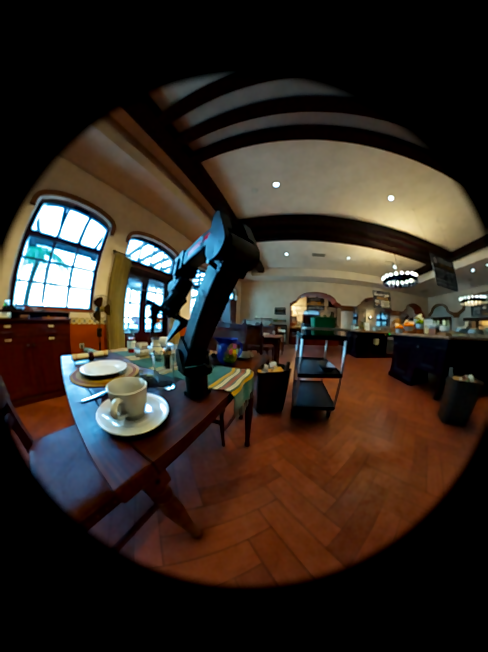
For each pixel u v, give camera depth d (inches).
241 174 66.89
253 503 14.36
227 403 13.68
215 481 19.92
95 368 12.07
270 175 66.55
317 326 46.49
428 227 41.95
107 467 2.40
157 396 10.25
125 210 56.59
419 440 13.94
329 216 102.62
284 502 14.01
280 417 50.16
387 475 11.04
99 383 9.44
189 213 95.80
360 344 146.69
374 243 113.99
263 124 23.22
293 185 73.96
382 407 40.54
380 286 222.10
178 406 10.35
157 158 36.91
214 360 27.99
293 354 185.78
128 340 25.40
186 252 13.54
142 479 3.03
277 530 7.69
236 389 15.50
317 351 207.38
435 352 31.40
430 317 169.67
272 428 43.20
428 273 102.73
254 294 326.19
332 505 10.39
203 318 10.55
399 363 65.06
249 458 28.85
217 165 56.12
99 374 10.38
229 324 50.53
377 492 8.50
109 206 42.84
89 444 2.90
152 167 39.16
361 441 26.81
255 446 34.01
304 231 131.05
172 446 5.73
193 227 119.42
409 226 58.94
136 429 5.61
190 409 10.25
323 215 104.33
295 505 12.79
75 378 7.97
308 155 41.03
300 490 16.55
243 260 8.98
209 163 53.21
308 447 31.22
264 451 31.68
